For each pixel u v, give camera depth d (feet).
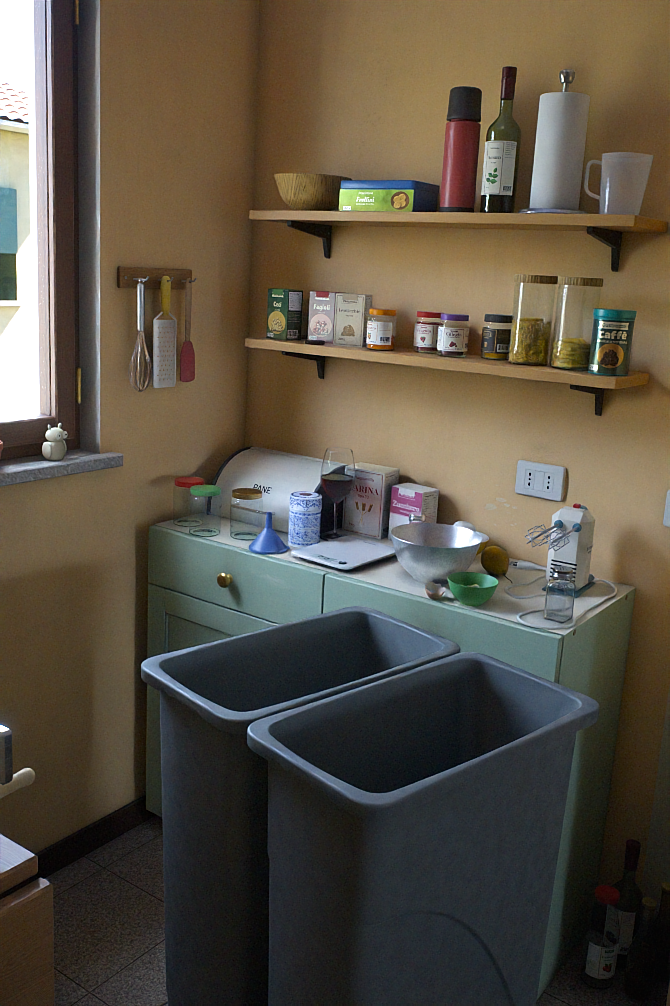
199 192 8.070
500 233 7.294
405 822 4.113
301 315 8.073
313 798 4.225
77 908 7.611
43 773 7.794
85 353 7.614
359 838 4.068
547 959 6.924
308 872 4.332
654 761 7.215
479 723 5.505
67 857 8.118
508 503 7.595
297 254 8.418
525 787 4.675
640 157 6.617
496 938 4.800
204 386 8.524
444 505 7.937
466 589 6.380
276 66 8.249
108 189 7.308
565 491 7.303
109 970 6.967
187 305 7.986
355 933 4.189
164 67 7.539
